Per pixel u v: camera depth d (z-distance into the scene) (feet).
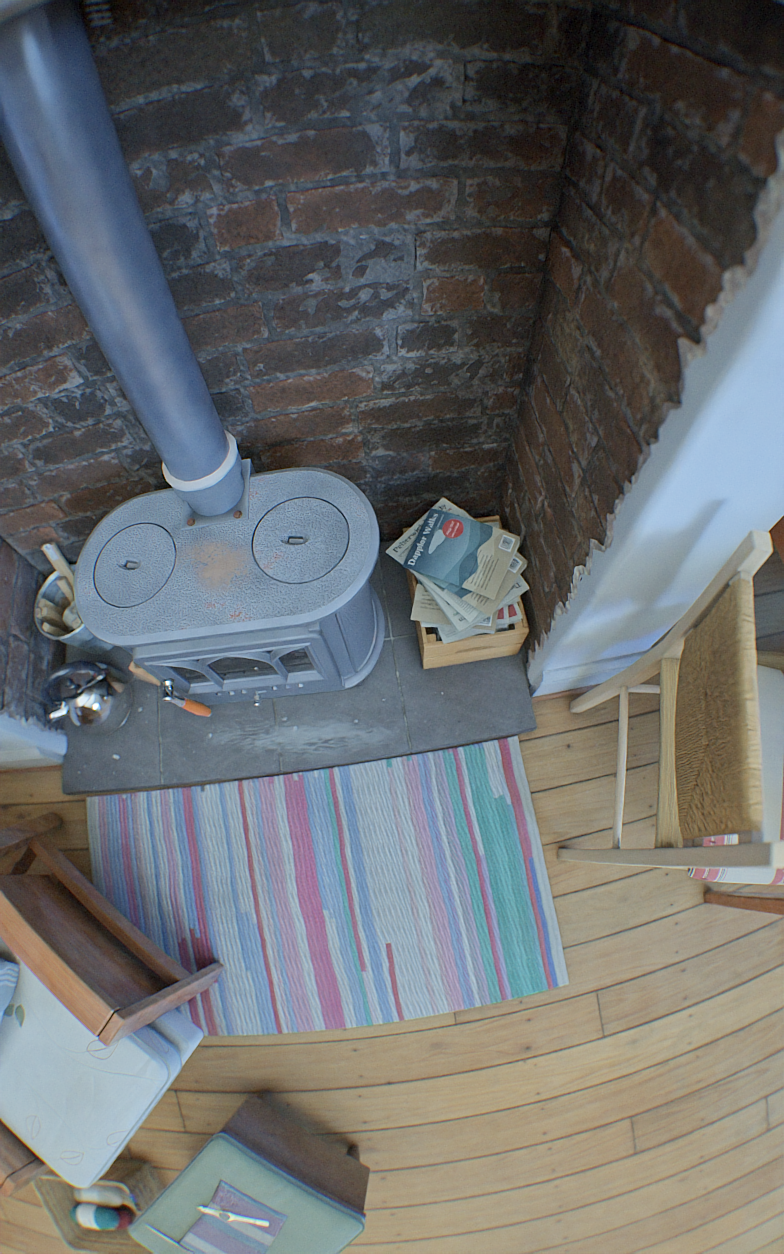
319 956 3.614
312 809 4.054
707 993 3.415
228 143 1.628
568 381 2.597
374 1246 2.546
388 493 4.179
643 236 1.584
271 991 3.490
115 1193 2.491
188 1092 3.114
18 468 2.988
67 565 3.972
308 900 3.781
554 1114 3.081
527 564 3.956
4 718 3.297
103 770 4.023
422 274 2.457
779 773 2.586
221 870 3.851
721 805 1.862
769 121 0.805
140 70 1.210
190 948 3.595
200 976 3.113
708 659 2.181
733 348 1.312
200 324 2.457
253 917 3.716
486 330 2.857
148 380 1.988
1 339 2.121
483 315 2.763
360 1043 3.361
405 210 2.093
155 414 2.171
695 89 0.980
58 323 2.171
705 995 3.409
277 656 3.016
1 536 3.561
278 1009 3.436
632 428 2.075
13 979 2.235
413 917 3.741
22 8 0.391
